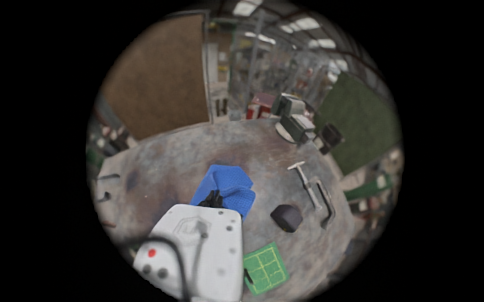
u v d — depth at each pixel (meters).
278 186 0.290
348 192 0.834
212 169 0.286
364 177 1.551
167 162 0.275
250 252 0.161
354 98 0.687
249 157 0.341
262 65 1.235
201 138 0.362
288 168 0.313
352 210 0.612
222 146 0.353
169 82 0.685
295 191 0.284
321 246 0.155
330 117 1.306
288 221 0.158
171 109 0.989
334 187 0.306
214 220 0.077
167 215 0.067
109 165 0.162
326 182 0.318
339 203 0.257
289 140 0.411
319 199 0.269
